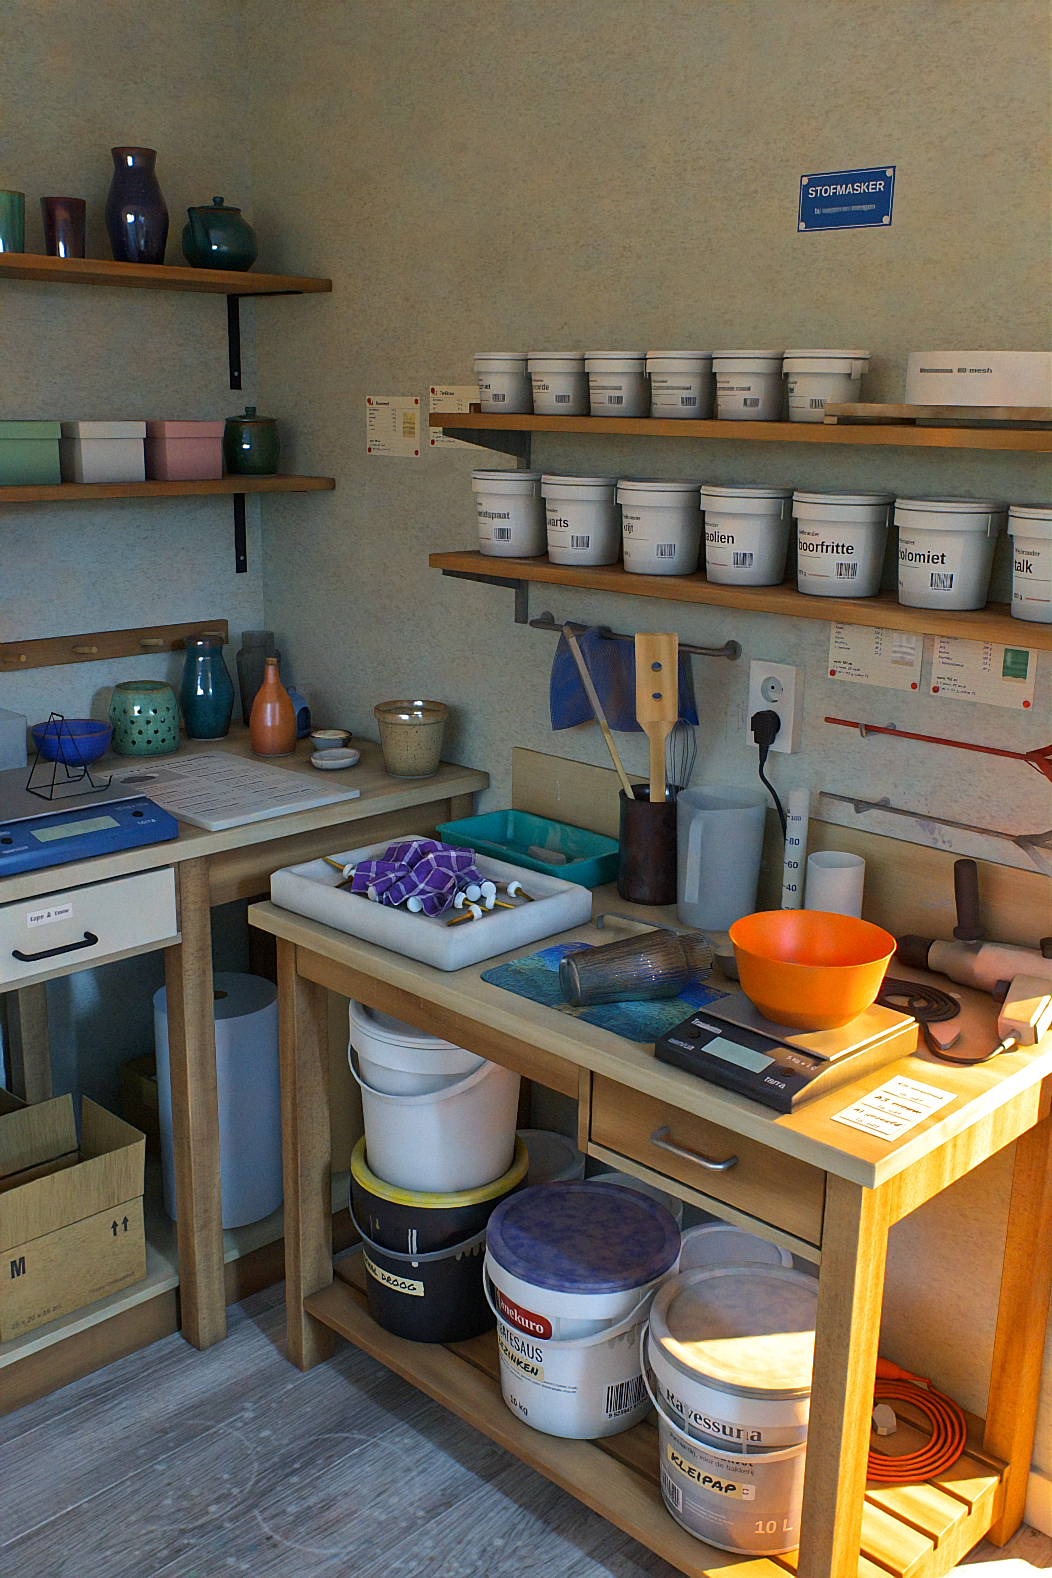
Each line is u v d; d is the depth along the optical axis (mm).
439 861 2245
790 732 2189
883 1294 2276
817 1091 1655
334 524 2886
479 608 2642
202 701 2852
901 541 1869
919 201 1934
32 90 2548
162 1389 2405
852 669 2122
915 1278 2229
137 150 2540
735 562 2044
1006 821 1998
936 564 1830
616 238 2289
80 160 2632
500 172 2432
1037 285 1844
